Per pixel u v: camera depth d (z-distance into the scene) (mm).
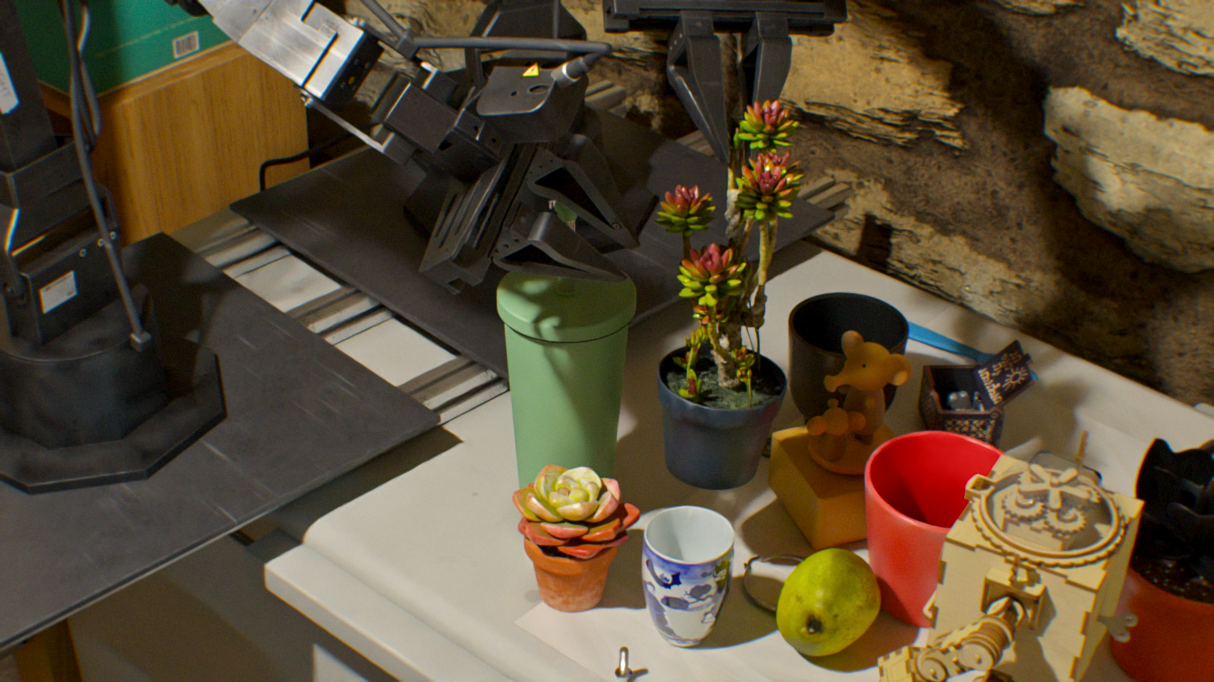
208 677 1460
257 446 1239
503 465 1287
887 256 1718
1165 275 1528
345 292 1429
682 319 1459
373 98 2186
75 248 1194
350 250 1474
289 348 1347
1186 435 1326
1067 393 1373
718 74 1056
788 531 1225
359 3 2107
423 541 1212
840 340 1337
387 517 1233
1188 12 1386
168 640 1486
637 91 1872
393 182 1578
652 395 1365
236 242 1496
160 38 1758
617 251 1478
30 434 1219
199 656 1454
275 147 1903
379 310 1441
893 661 960
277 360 1332
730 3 1069
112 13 1696
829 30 1108
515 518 1235
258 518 1262
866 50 1640
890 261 1718
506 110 915
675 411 1084
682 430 1091
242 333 1364
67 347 1194
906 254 1702
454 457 1294
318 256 1465
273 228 1505
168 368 1305
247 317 1384
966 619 953
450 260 966
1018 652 944
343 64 953
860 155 1713
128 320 1224
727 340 1087
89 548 1139
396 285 1427
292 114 1904
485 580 1178
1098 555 915
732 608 1156
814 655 1099
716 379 1112
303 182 1577
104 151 1722
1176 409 1355
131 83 1751
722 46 1768
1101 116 1484
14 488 1191
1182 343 1546
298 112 1909
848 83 1666
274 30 961
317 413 1275
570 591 1136
